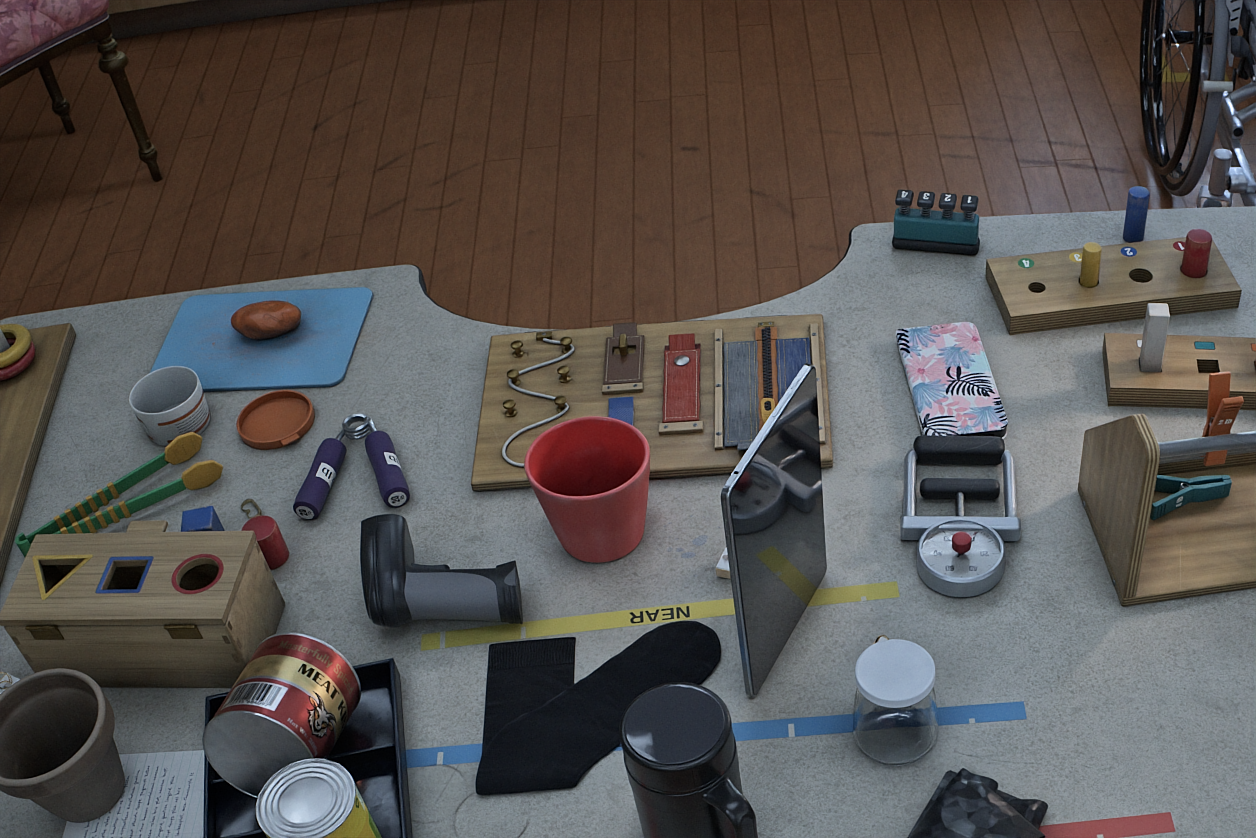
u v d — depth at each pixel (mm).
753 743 1280
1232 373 1507
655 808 1116
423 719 1289
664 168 2979
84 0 2598
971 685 1317
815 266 2805
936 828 1205
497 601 1312
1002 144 3038
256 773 1185
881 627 1350
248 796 1232
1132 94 3157
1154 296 1571
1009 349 1555
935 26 3300
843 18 3315
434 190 2942
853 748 1279
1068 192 2949
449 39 3273
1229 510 1419
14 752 1191
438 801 1244
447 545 1398
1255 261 1648
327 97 3146
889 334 1565
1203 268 1584
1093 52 3250
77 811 1200
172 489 1418
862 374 1531
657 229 2866
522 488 1439
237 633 1258
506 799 1247
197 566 1307
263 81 3191
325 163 3003
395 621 1310
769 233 2860
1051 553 1401
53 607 1233
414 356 1544
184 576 1318
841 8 3341
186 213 2916
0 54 2534
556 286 2769
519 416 1473
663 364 1516
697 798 1104
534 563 1387
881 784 1260
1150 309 1453
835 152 3013
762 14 3323
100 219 2914
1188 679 1325
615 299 2748
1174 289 1579
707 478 1447
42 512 1424
